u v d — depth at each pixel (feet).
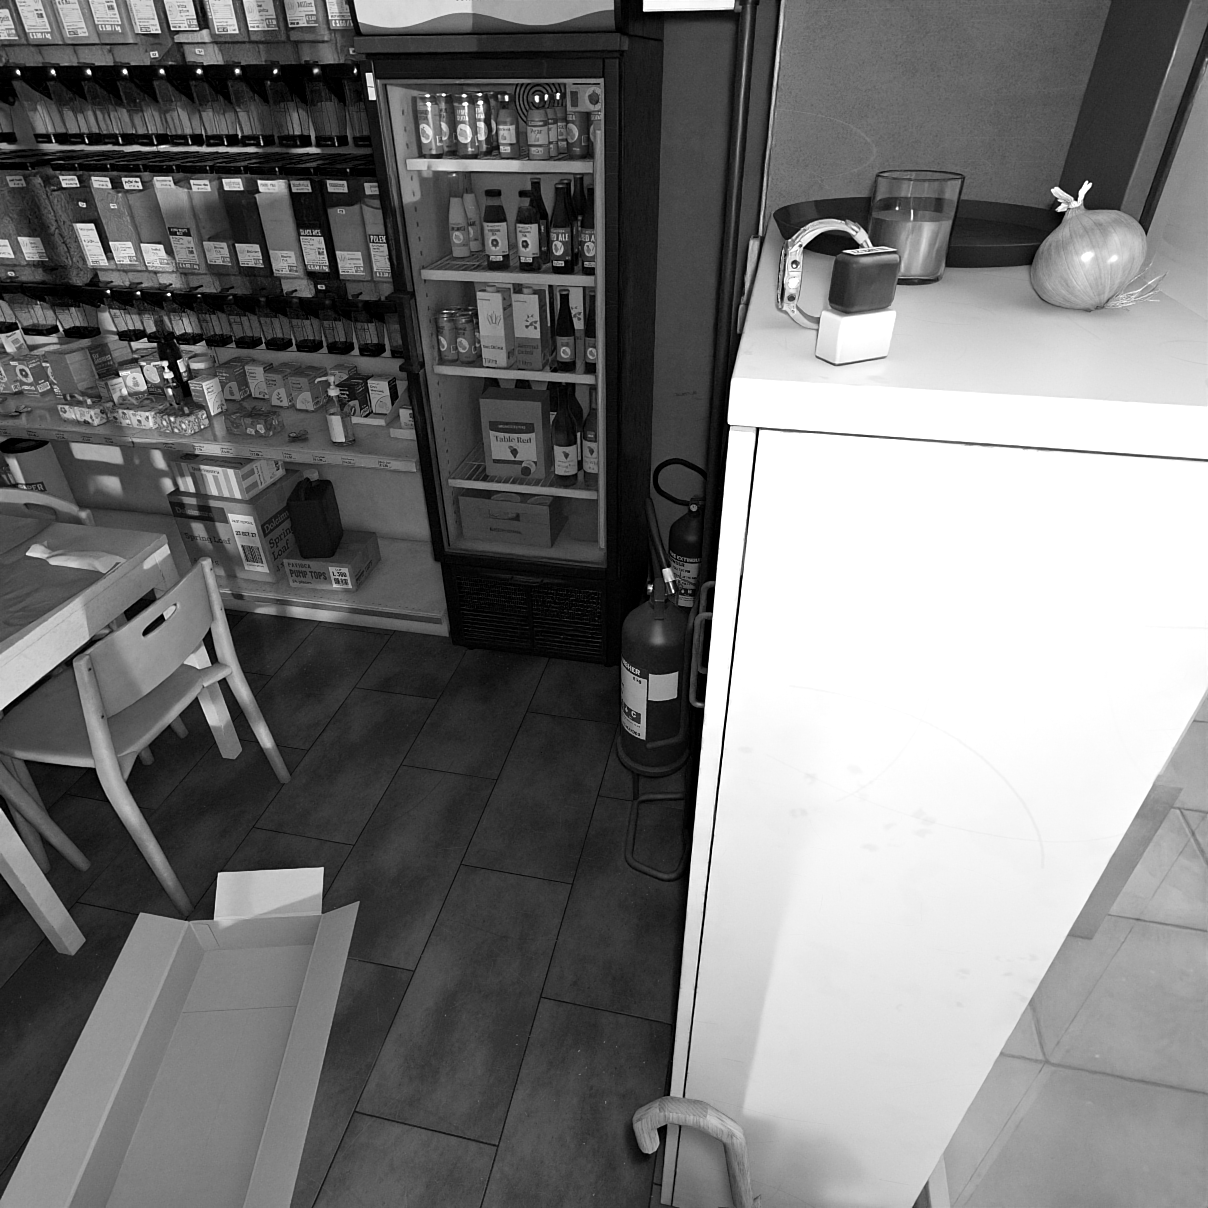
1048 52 3.269
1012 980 2.726
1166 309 2.220
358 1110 5.112
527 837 6.914
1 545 6.262
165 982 5.439
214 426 8.666
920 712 2.162
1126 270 2.067
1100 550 1.800
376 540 9.878
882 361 1.846
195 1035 5.505
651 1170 4.825
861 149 3.592
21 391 9.592
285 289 7.548
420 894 6.443
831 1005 3.034
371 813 7.146
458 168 6.267
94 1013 5.098
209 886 6.518
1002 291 2.406
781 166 3.694
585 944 6.068
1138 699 1.998
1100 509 1.747
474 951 6.026
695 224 7.830
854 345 1.794
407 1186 4.763
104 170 7.124
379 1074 5.294
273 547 9.454
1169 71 2.588
